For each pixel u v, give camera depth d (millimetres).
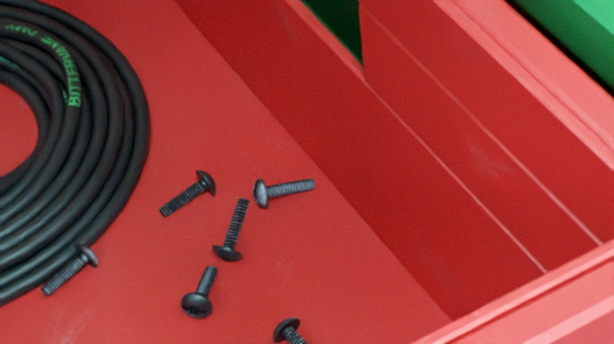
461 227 483
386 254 547
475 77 430
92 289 547
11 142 601
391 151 508
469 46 425
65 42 622
